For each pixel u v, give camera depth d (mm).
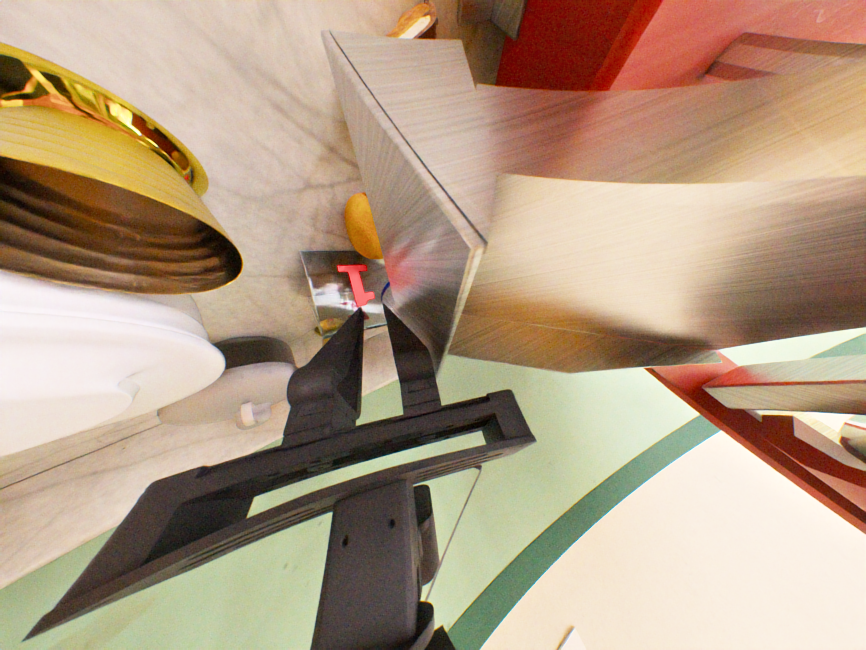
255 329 250
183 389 146
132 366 111
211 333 229
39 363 95
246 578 280
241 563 285
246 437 323
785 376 213
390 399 370
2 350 90
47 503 299
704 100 66
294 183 151
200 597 276
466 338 197
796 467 229
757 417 235
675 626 290
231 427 329
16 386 95
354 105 65
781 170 51
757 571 318
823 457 176
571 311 177
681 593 301
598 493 331
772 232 105
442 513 308
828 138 56
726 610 301
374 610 68
